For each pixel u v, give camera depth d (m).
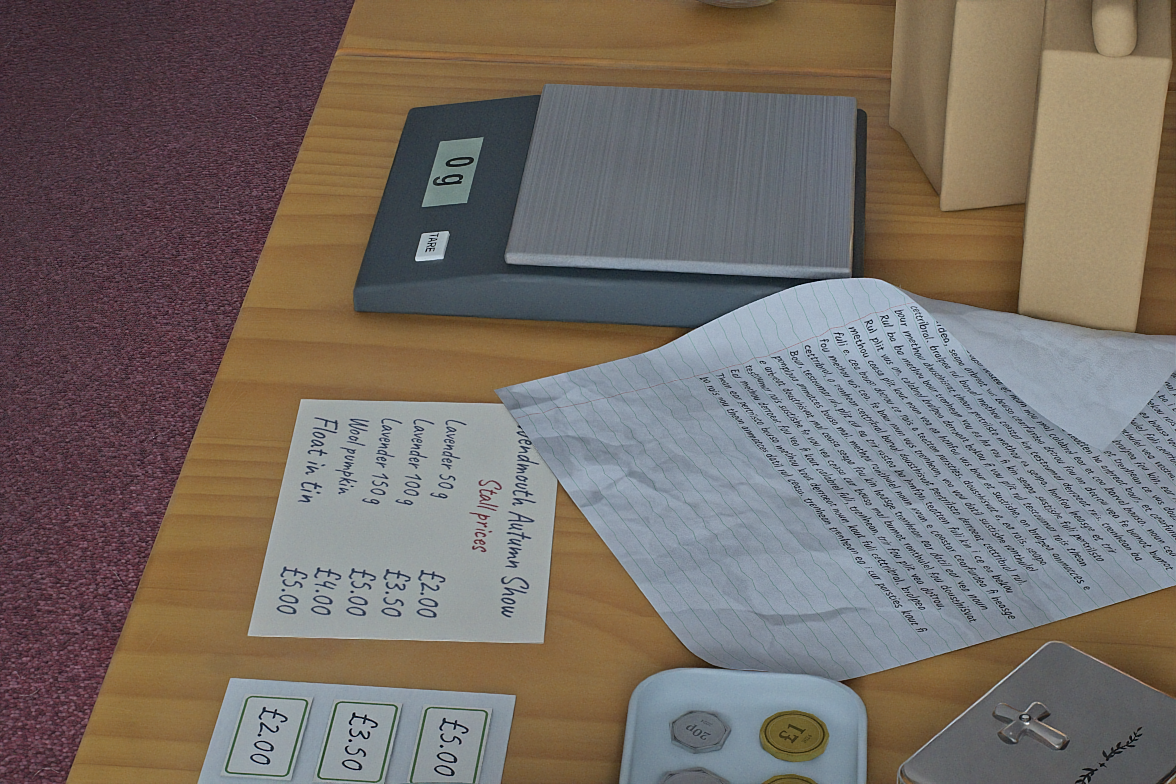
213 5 3.075
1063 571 1.013
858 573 1.012
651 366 1.125
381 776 0.920
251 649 0.978
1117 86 1.068
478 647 0.979
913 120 1.252
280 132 2.833
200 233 2.667
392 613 0.993
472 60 1.355
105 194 2.729
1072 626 0.988
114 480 2.333
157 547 1.027
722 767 0.922
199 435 1.087
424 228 1.179
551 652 0.976
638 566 1.016
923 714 0.949
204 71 2.944
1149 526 1.036
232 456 1.075
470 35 1.372
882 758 0.930
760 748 0.930
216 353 2.493
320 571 1.014
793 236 1.146
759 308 1.130
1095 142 1.082
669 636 0.984
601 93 1.250
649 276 1.135
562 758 0.930
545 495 1.052
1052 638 0.983
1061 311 1.129
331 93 1.322
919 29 1.225
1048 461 1.070
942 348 1.131
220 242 2.653
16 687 2.111
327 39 3.006
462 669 0.969
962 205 1.225
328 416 1.096
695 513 1.043
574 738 0.939
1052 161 1.091
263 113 2.867
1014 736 0.876
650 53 1.356
